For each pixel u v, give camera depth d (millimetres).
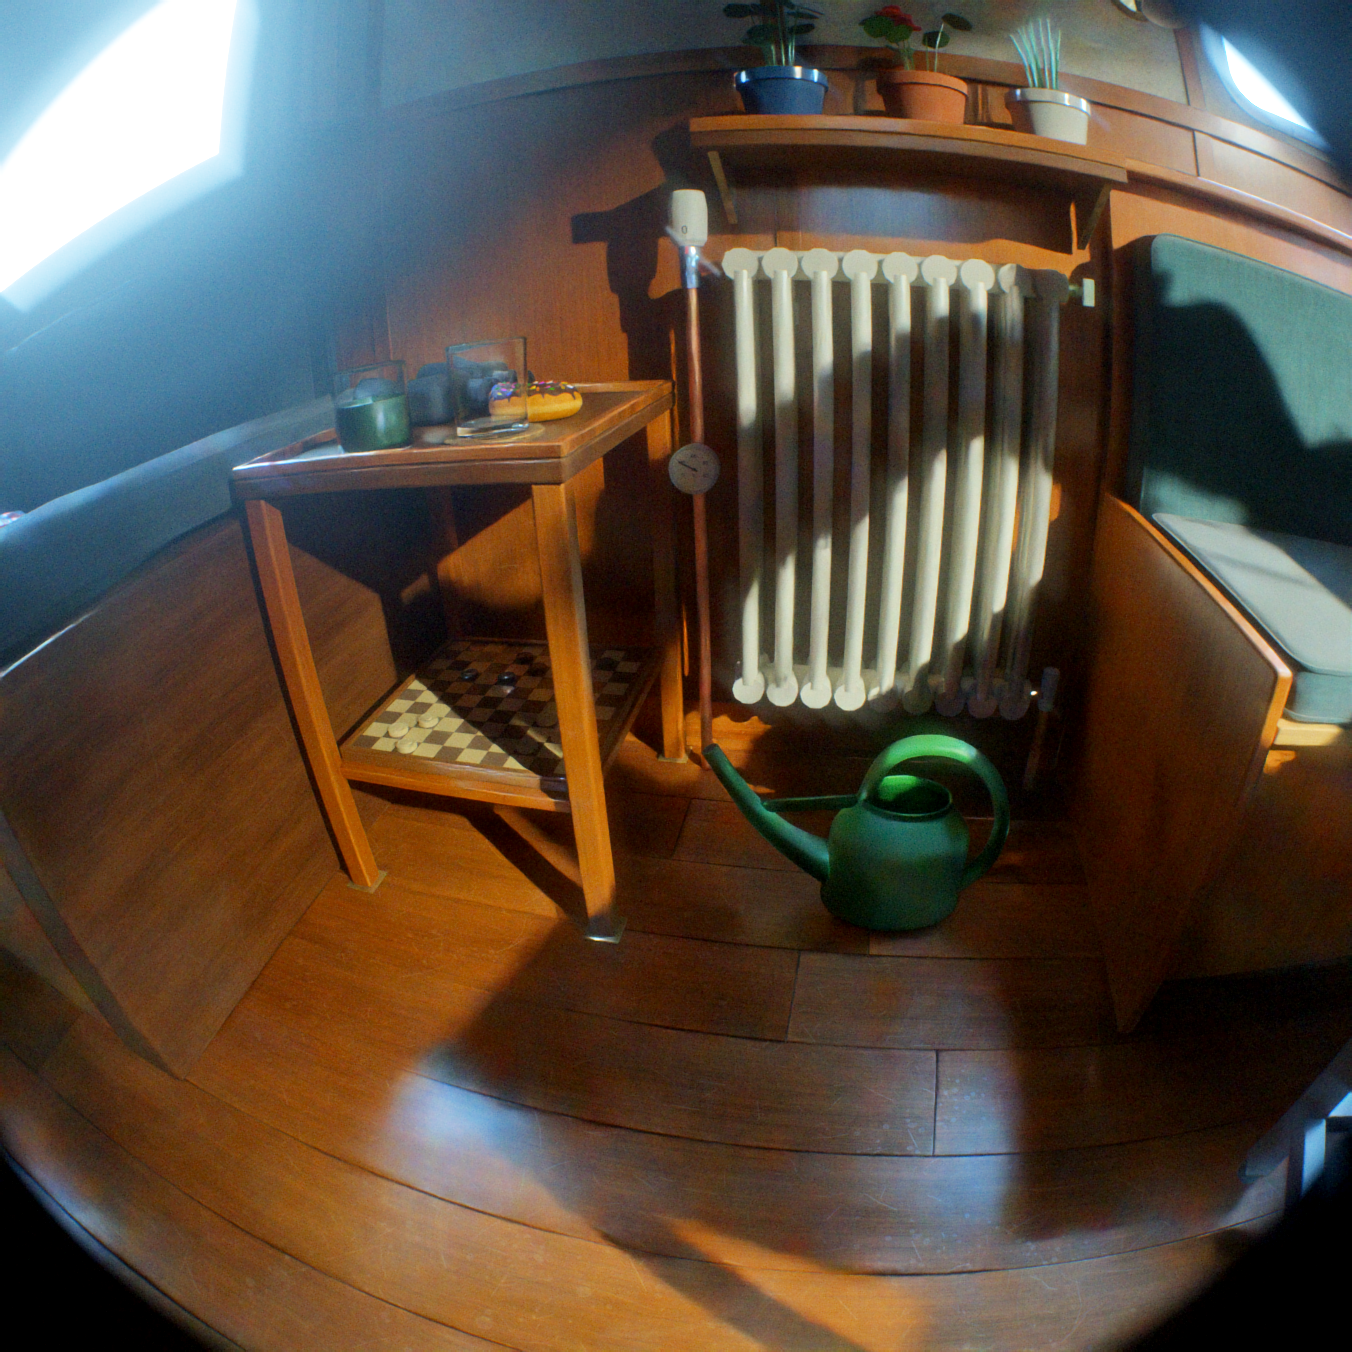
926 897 814
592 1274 478
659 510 1017
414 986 791
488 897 930
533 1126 629
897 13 592
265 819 814
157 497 616
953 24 599
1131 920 687
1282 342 651
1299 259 640
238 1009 729
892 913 827
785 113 687
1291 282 611
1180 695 639
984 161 648
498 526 1169
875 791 814
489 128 876
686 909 905
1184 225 691
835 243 872
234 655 757
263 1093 626
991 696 970
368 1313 411
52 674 498
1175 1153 484
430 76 841
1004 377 794
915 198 815
